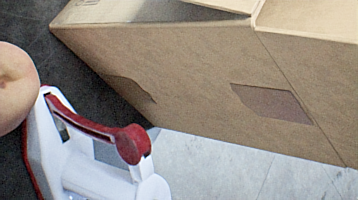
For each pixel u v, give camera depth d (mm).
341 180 3192
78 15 390
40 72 402
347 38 209
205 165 1955
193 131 461
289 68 266
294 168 2624
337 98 262
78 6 407
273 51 259
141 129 309
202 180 1933
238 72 305
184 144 1851
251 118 361
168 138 1776
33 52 398
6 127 309
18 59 321
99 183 338
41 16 406
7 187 372
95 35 369
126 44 355
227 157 2090
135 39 339
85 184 348
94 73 450
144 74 391
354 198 3379
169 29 300
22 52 333
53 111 374
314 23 511
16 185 379
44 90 383
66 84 423
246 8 253
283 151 389
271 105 322
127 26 330
